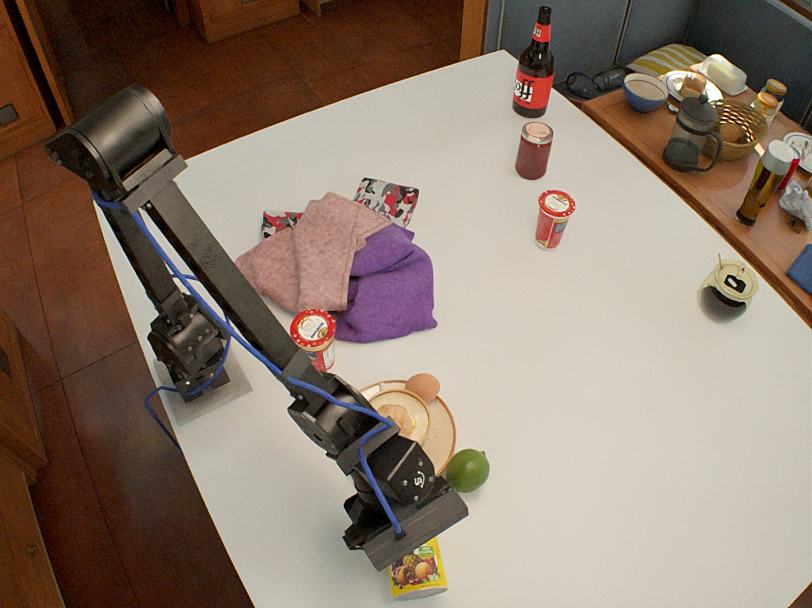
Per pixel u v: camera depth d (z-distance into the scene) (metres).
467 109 1.442
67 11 3.495
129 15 3.377
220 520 0.883
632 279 1.155
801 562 0.835
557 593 0.829
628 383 1.027
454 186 1.288
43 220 2.358
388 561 0.658
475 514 0.898
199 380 0.949
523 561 0.857
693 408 0.999
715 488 0.916
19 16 2.556
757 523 0.878
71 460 1.767
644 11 2.090
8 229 2.332
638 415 0.992
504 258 1.178
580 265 1.172
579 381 1.029
